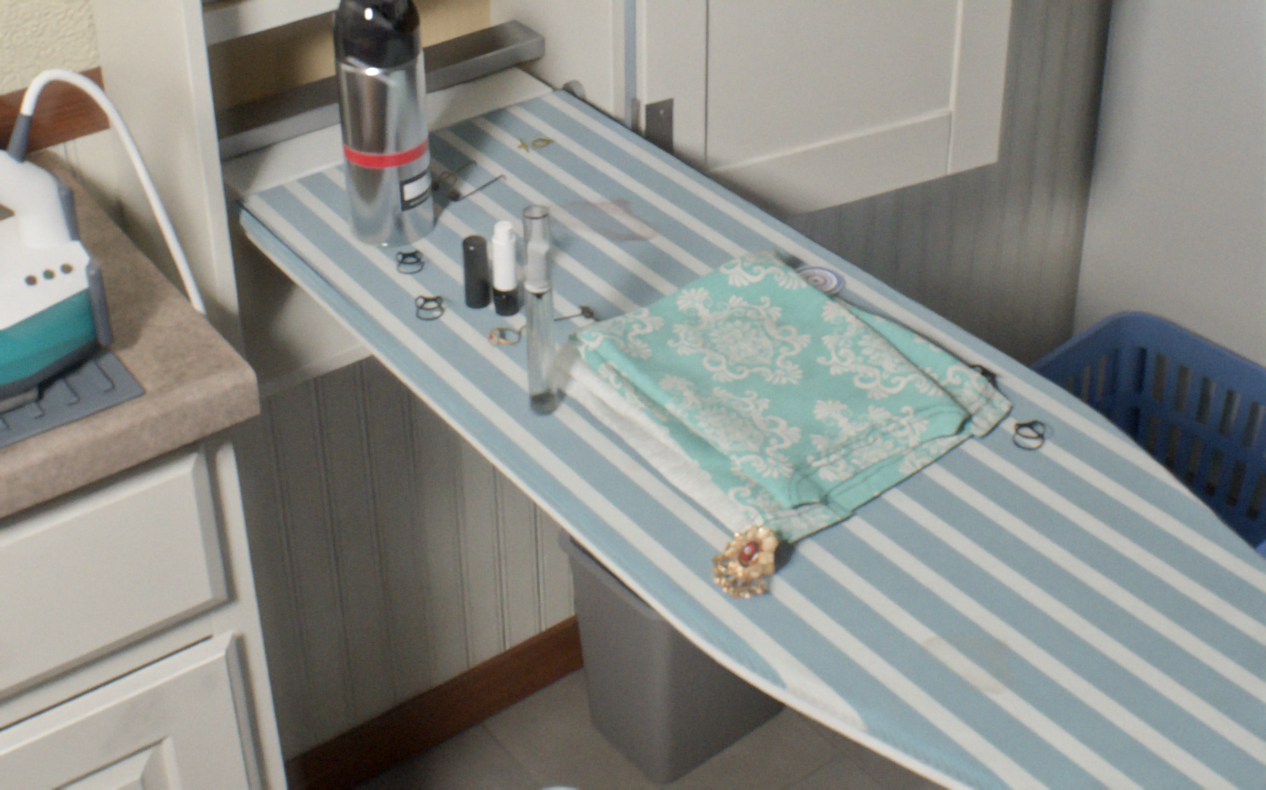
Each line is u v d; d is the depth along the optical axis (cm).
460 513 187.7
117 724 119.5
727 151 159.9
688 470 105.9
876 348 114.4
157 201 116.3
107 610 115.8
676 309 118.8
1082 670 90.3
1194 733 85.7
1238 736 85.3
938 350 114.3
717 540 100.8
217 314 136.1
